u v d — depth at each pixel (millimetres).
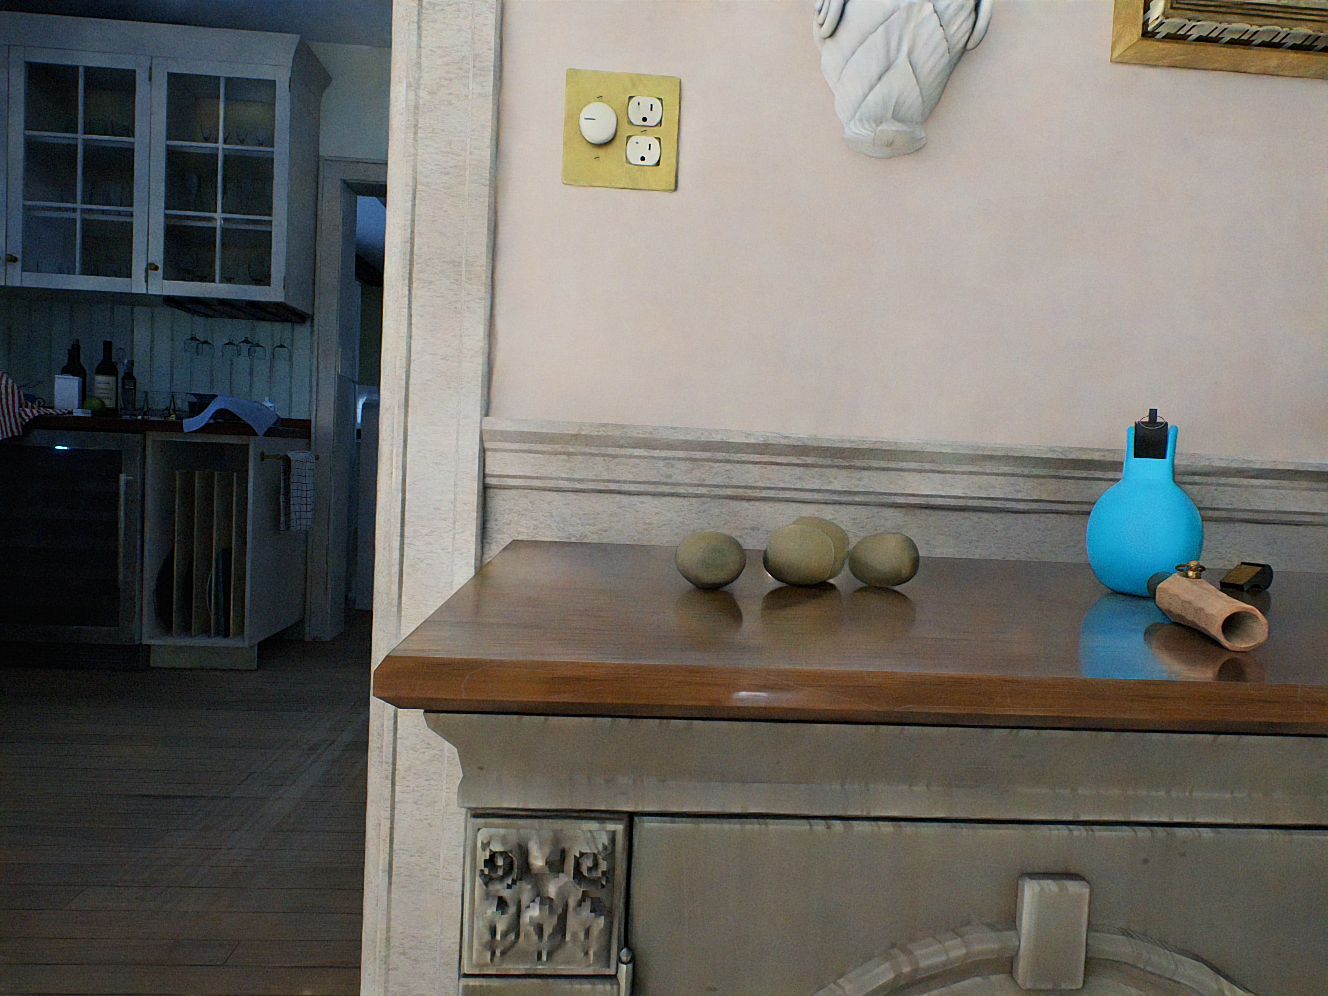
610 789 379
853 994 388
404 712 837
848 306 857
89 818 1840
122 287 3165
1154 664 395
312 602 3574
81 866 1635
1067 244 869
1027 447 846
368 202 5747
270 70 3161
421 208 815
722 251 847
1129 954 395
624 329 844
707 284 847
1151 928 403
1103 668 382
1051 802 393
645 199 839
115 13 3324
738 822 388
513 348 838
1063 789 395
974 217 861
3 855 1663
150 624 3015
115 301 3386
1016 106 859
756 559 749
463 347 815
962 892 396
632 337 845
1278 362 890
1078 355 875
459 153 812
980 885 396
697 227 844
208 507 3122
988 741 376
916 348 864
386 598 921
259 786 2053
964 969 398
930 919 396
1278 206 882
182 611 3099
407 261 814
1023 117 860
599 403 846
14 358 3465
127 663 3000
